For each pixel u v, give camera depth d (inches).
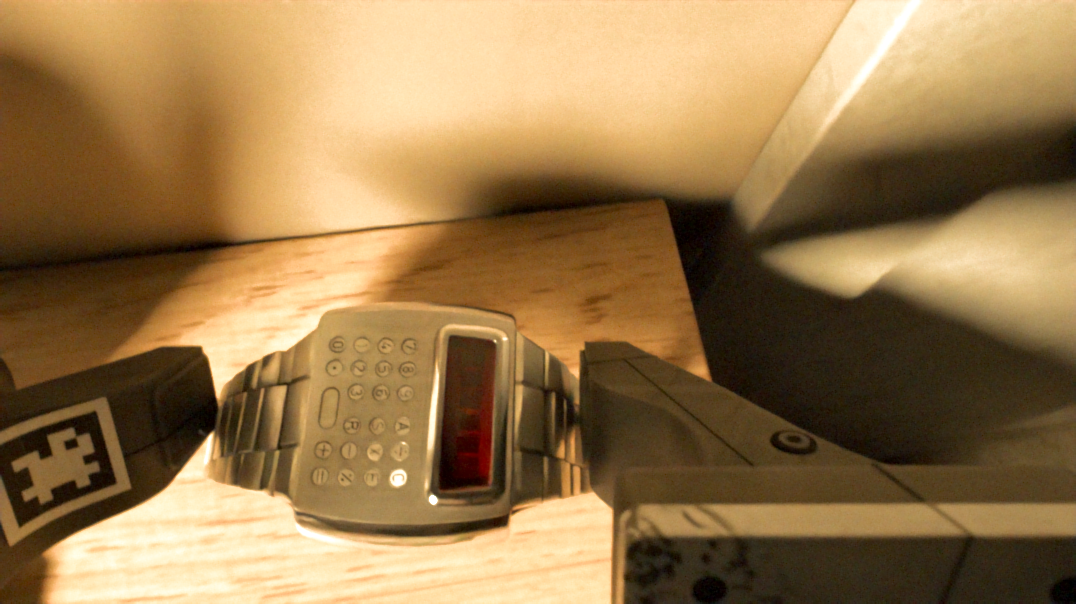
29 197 5.84
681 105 5.99
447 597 5.74
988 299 13.15
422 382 4.50
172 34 4.45
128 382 4.37
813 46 5.51
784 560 2.08
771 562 2.08
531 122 5.90
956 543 2.04
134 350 6.49
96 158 5.49
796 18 5.17
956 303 13.08
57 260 6.87
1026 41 4.93
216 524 5.91
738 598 2.13
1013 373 21.92
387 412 4.42
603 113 5.93
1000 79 5.33
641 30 5.05
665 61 5.41
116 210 6.21
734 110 6.18
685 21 5.03
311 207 6.65
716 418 3.64
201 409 5.01
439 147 6.04
